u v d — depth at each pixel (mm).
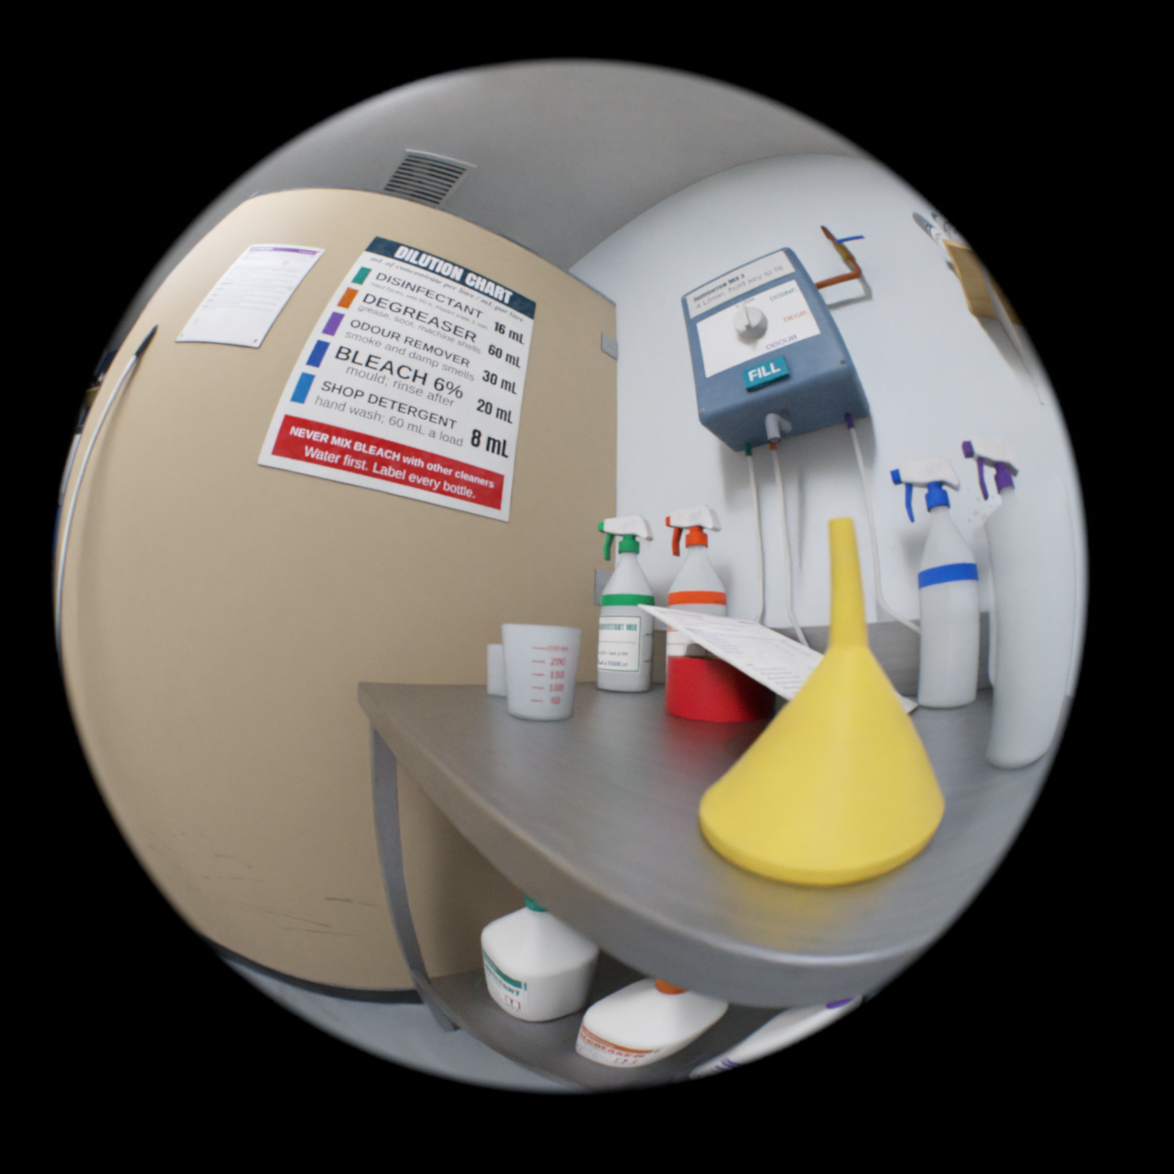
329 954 282
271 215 273
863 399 381
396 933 342
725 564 605
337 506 463
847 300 420
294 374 413
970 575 224
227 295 290
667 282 787
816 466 492
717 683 330
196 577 320
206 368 304
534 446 699
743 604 569
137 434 218
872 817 71
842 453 457
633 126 466
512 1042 176
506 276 691
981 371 216
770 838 87
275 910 262
